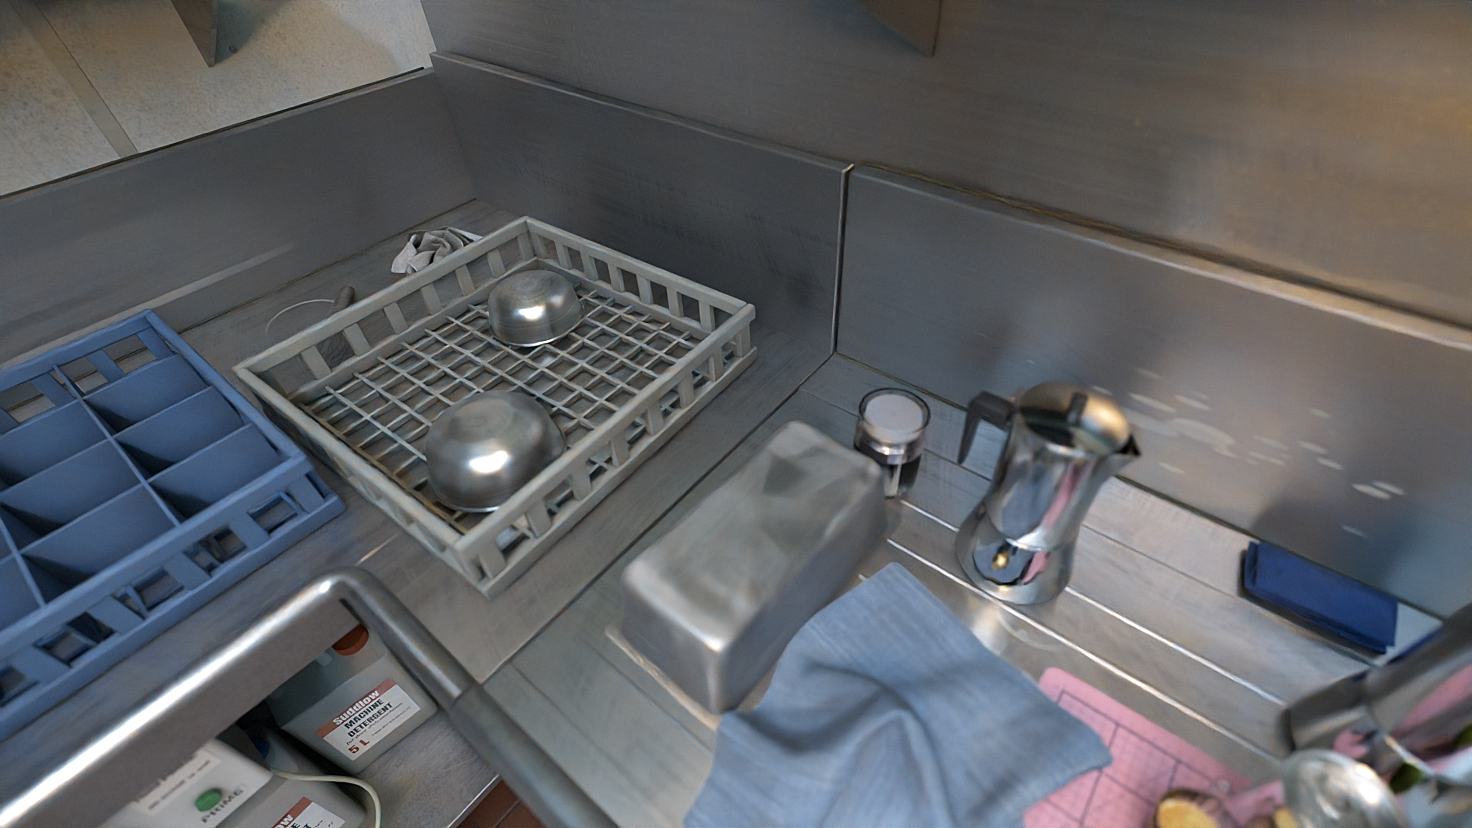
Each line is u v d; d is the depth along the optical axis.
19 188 0.902
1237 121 0.560
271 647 0.684
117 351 1.036
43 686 0.631
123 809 0.663
